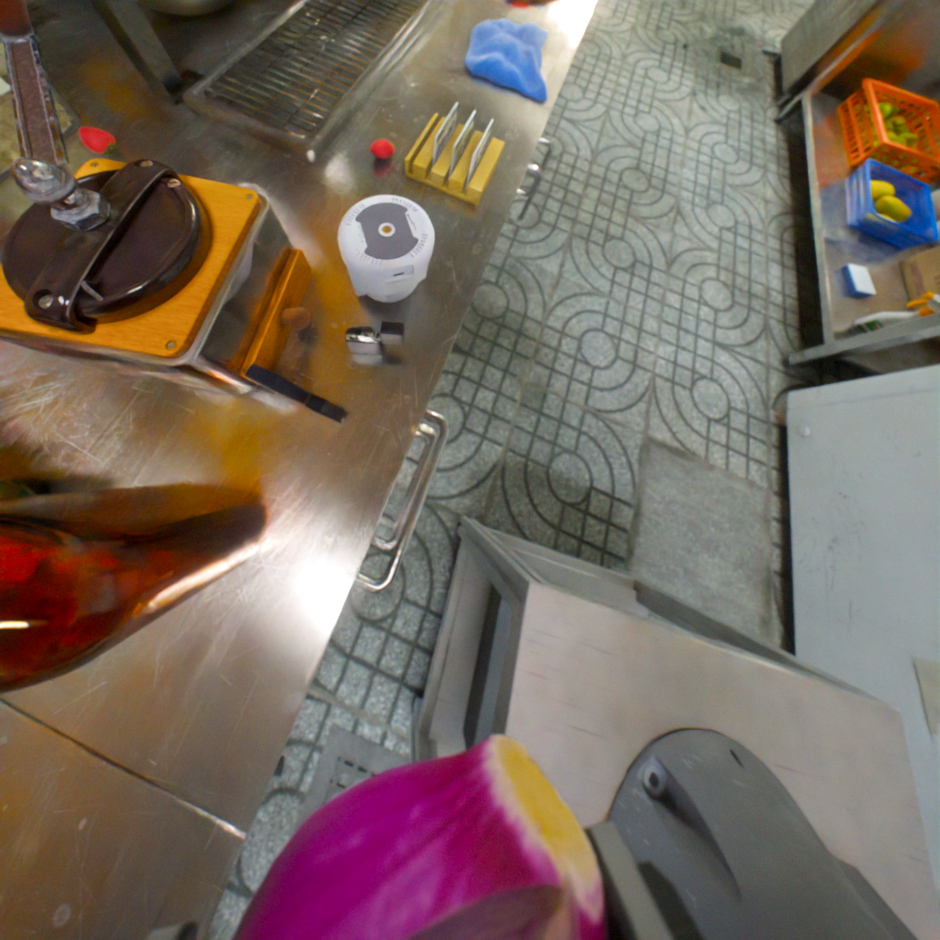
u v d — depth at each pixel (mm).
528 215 1493
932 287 1270
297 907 61
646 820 345
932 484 811
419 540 972
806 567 979
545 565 863
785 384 1320
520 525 1018
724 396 1268
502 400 1159
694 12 2414
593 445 1137
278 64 453
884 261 1394
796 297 1499
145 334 212
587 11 649
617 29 2195
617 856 70
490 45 534
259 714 231
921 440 858
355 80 460
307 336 337
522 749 81
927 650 725
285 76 447
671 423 1201
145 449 283
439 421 413
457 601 820
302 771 771
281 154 422
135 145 401
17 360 297
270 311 296
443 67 529
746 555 1063
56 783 209
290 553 268
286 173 412
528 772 78
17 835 200
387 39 531
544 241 1448
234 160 410
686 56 2170
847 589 879
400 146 452
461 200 429
